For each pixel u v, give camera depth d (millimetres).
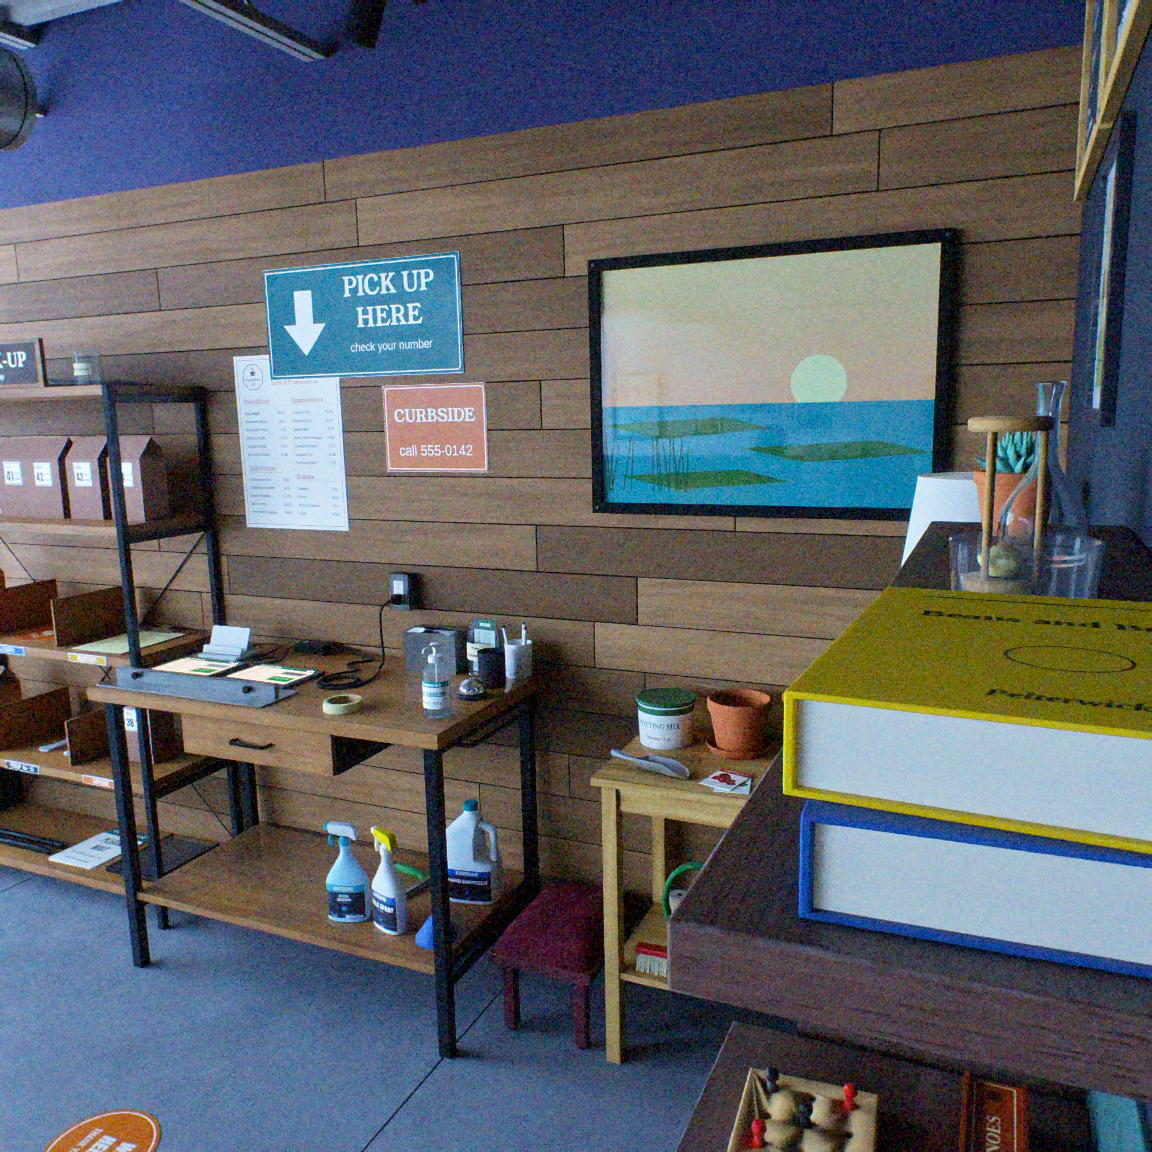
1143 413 960
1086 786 232
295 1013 2702
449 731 2355
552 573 2784
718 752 2442
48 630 3448
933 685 261
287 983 2846
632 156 2489
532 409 2724
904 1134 1068
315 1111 2320
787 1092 1106
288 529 3153
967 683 263
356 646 3118
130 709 3266
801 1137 1038
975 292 2218
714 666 2629
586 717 2817
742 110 2360
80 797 3802
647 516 2636
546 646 2832
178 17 2998
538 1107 2317
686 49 2391
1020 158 2137
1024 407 2215
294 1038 2594
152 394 3042
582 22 2486
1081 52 2059
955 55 2156
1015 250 2171
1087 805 233
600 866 2881
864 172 2271
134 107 3126
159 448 3128
